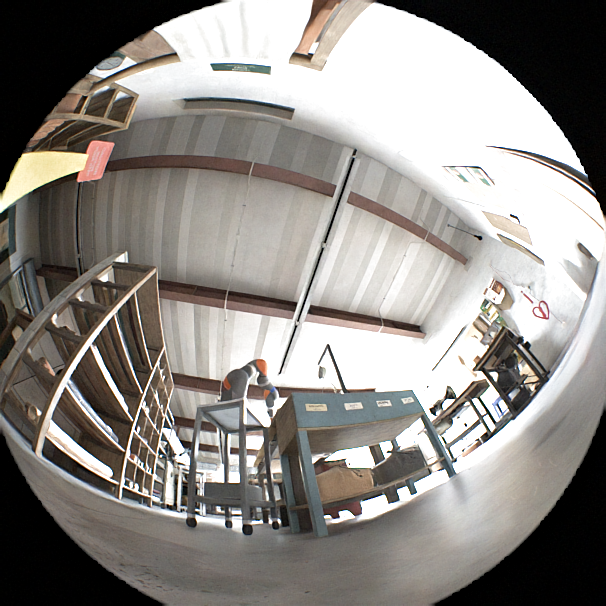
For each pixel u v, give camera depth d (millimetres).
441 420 2004
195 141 1730
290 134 1913
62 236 1653
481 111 298
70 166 269
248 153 1995
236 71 618
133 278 1604
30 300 1328
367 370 4772
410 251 3117
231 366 3982
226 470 1114
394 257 3150
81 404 618
